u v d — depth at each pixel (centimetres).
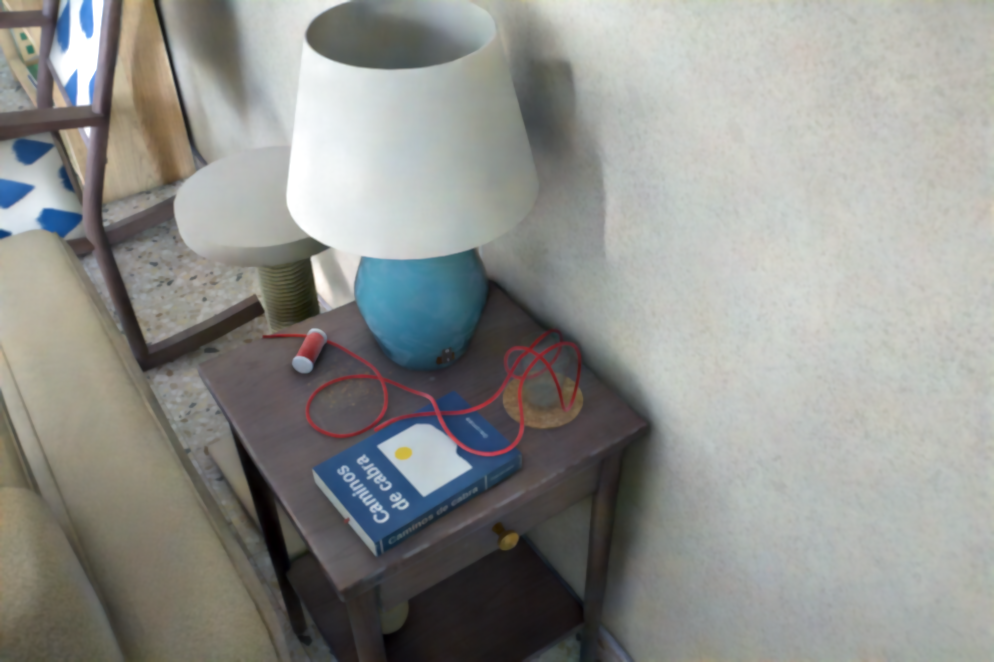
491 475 99.1
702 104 82.6
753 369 90.8
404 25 101.3
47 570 72.5
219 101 219.1
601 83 93.7
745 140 79.9
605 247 104.6
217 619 88.6
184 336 202.5
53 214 185.7
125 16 228.5
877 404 78.6
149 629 87.7
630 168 95.1
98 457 104.0
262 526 134.2
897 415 77.2
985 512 73.1
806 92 72.3
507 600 137.9
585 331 115.5
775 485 94.9
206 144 246.6
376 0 98.0
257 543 167.4
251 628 89.3
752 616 108.1
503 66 91.5
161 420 111.6
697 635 121.2
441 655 131.3
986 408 69.3
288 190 99.2
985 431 70.2
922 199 67.1
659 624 129.3
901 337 73.7
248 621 89.5
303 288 147.3
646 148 91.7
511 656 131.1
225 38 195.9
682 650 126.4
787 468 92.2
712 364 96.1
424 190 89.2
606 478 112.5
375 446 101.7
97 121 163.9
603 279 107.5
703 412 100.7
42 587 71.5
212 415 191.7
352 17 98.2
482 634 133.7
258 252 128.9
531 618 135.6
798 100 73.3
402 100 85.1
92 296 129.6
